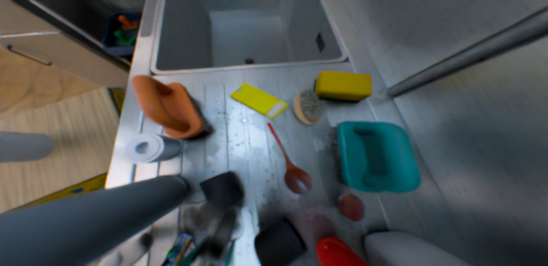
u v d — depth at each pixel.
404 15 0.217
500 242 0.155
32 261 0.067
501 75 0.139
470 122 0.164
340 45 0.300
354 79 0.225
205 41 0.623
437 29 0.182
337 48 0.307
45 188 0.295
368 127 0.166
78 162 0.312
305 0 0.429
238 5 0.680
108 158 0.314
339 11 0.334
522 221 0.139
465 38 0.159
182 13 0.443
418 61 0.207
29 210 0.083
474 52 0.147
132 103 0.259
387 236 0.175
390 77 0.253
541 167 0.126
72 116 0.349
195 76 0.282
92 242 0.089
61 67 0.779
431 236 0.187
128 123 0.245
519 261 0.144
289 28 0.615
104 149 0.321
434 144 0.202
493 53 0.153
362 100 0.259
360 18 0.301
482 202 0.164
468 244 0.181
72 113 0.352
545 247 0.129
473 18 0.152
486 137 0.154
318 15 0.367
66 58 0.718
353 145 0.188
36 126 0.342
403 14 0.218
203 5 0.662
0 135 0.266
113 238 0.102
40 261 0.069
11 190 0.294
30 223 0.075
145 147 0.202
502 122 0.143
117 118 0.346
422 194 0.203
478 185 0.165
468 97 0.163
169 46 0.347
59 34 0.586
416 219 0.196
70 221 0.085
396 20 0.229
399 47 0.231
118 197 0.119
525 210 0.137
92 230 0.091
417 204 0.199
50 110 0.356
